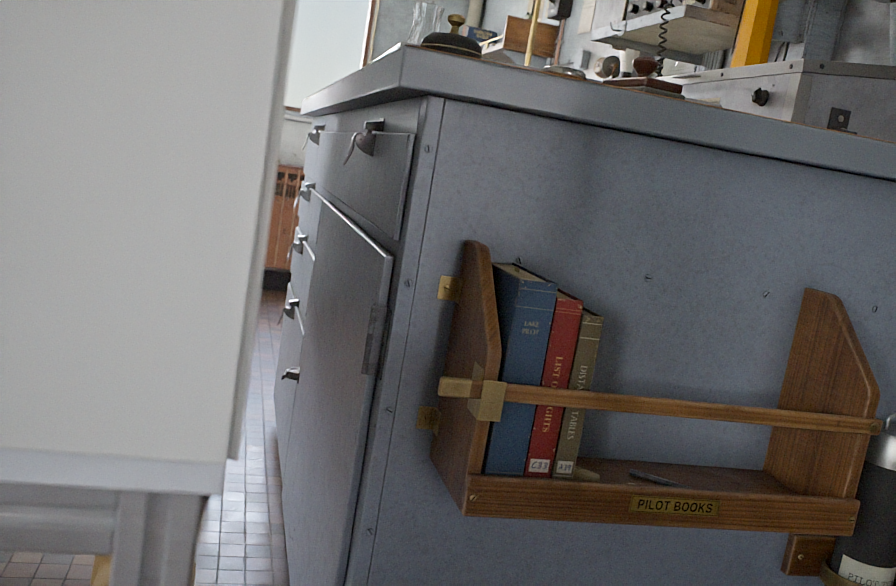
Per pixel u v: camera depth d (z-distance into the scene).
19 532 0.423
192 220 0.398
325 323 1.481
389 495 1.013
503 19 4.427
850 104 1.062
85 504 0.428
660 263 1.039
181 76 0.385
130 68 0.379
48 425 0.401
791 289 1.091
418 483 1.019
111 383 0.404
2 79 0.369
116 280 0.395
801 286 1.094
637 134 1.000
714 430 1.105
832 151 1.037
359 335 1.103
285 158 4.754
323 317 1.521
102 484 0.418
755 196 1.053
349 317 1.209
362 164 1.305
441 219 0.963
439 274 0.975
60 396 0.400
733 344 1.086
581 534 1.087
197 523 0.444
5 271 0.384
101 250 0.391
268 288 4.854
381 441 0.998
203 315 0.407
